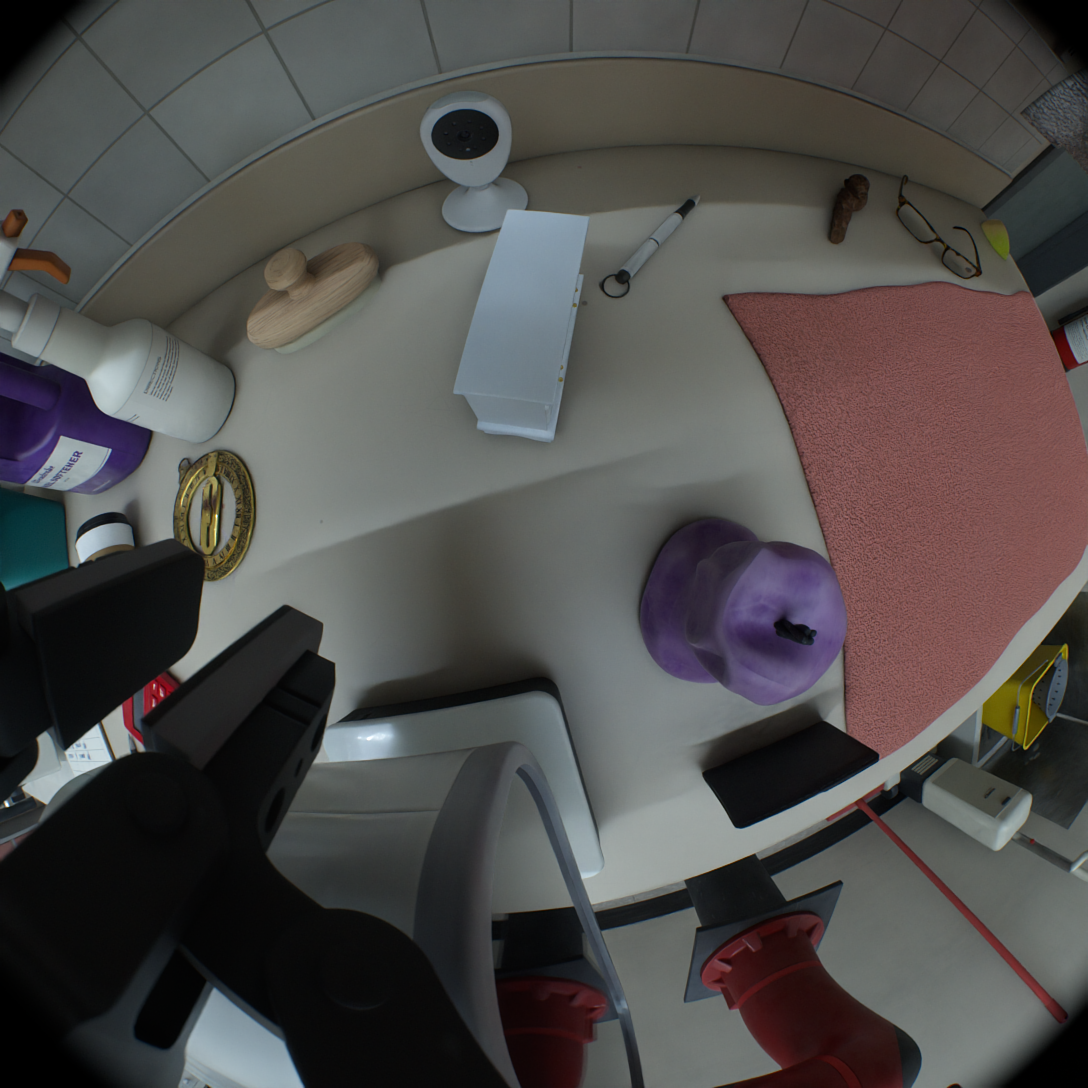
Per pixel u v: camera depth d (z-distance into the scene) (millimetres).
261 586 248
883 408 241
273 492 252
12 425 114
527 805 85
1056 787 429
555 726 200
